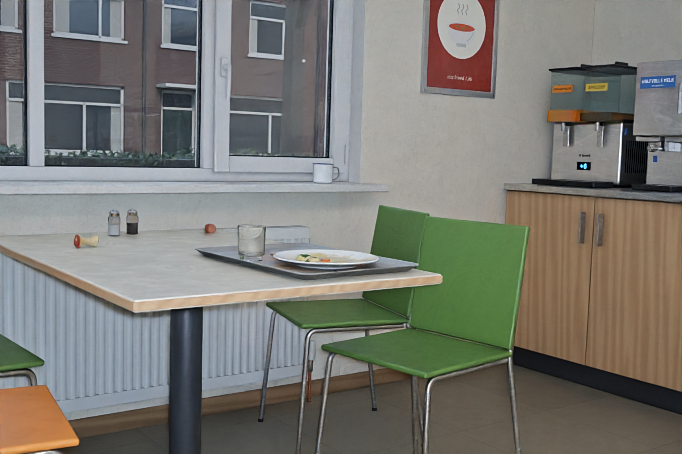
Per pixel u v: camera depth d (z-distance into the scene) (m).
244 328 3.185
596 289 3.657
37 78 2.817
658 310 3.414
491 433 3.123
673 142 3.626
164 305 1.638
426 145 3.766
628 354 3.536
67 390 2.808
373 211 3.624
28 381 2.727
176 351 2.305
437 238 2.706
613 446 3.023
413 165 3.732
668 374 3.386
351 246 3.572
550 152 4.261
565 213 3.780
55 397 2.782
